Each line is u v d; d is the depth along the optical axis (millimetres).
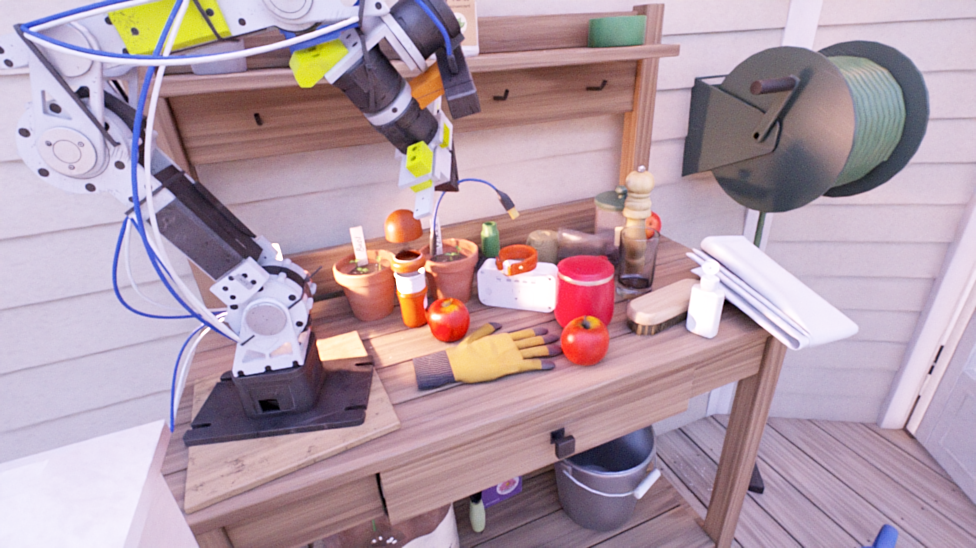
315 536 569
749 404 842
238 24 399
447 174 534
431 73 478
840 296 1409
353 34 445
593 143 1035
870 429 1570
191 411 608
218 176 784
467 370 629
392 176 893
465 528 1069
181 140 693
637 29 790
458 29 453
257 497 485
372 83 437
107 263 772
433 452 549
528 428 612
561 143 1005
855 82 850
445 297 799
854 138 798
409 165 482
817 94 835
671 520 1061
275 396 549
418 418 576
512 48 836
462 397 606
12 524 246
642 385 669
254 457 519
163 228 448
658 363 648
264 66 705
